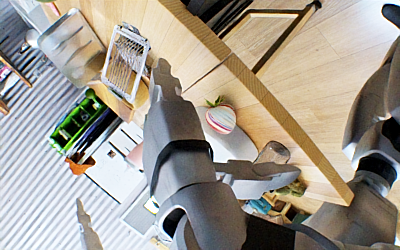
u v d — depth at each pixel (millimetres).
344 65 1205
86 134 2133
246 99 301
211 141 389
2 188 2192
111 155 2484
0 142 2227
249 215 153
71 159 2282
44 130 2426
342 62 1200
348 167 1942
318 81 1453
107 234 2577
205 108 403
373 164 419
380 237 311
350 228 324
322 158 314
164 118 182
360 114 577
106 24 413
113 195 2621
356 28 978
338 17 1005
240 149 377
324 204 451
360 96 613
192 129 183
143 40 350
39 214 2324
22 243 2221
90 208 2528
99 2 353
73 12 466
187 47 295
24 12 1737
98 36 505
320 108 1642
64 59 466
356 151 489
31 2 1393
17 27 2312
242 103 316
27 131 2356
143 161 226
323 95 1518
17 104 2327
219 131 331
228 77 288
